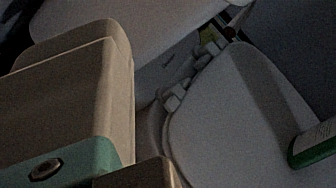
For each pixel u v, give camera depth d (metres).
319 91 1.764
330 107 1.775
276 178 1.091
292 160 1.115
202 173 0.995
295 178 1.122
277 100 1.182
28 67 0.124
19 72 0.123
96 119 0.090
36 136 0.092
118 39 0.135
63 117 0.094
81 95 0.100
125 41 0.139
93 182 0.071
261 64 1.199
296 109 1.208
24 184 0.077
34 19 0.925
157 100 1.063
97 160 0.076
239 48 1.180
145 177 0.067
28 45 1.422
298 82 1.783
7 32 1.189
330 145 1.050
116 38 0.135
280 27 1.711
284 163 1.120
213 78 1.100
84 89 0.102
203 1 0.730
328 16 1.617
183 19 0.762
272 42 1.752
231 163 1.040
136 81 1.053
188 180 0.985
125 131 0.100
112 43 0.120
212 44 1.144
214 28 1.623
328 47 1.669
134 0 0.784
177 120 1.011
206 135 1.032
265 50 1.779
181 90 1.049
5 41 1.278
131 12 0.798
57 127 0.092
